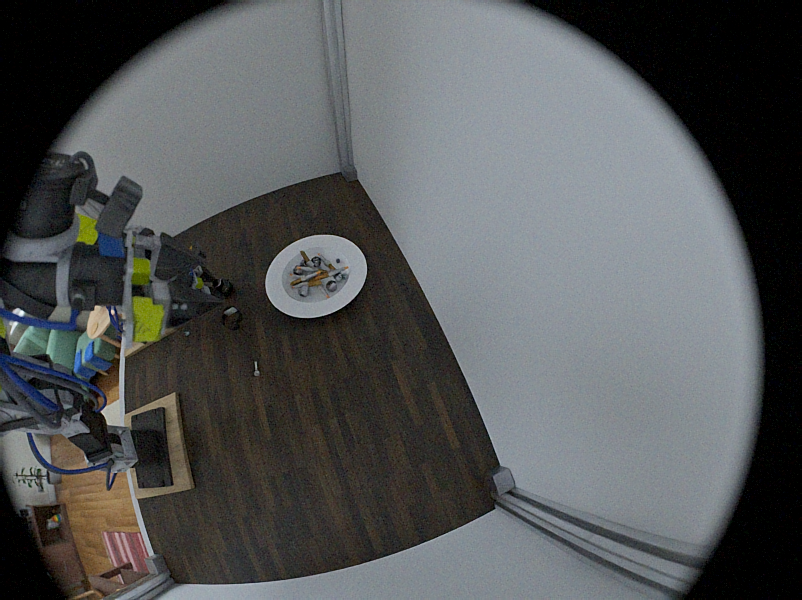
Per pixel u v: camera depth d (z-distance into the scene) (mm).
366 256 501
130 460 271
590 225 110
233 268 499
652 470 96
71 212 56
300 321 453
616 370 127
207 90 237
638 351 104
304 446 384
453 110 163
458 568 234
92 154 178
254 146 434
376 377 420
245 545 325
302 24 167
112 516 977
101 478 1063
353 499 358
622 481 127
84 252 83
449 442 385
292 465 374
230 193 533
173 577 283
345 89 345
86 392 147
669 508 74
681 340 70
